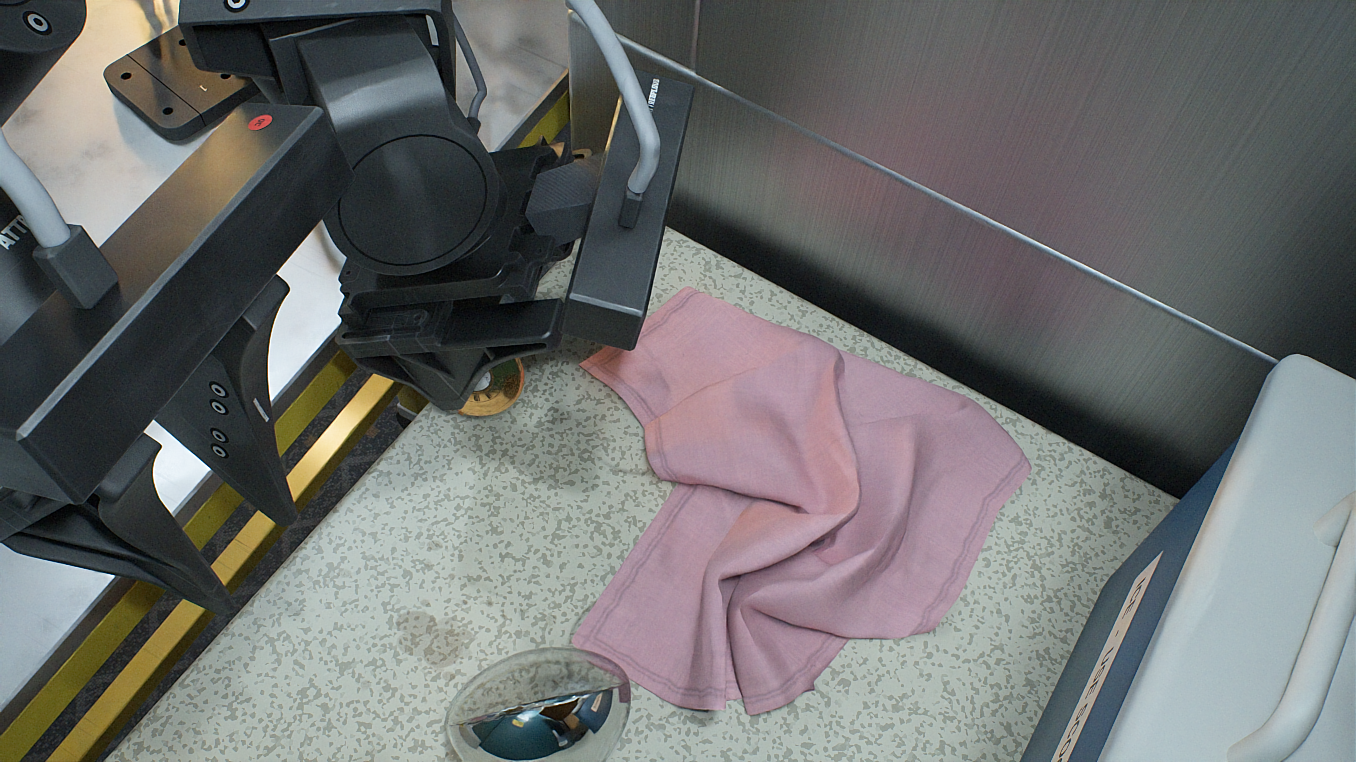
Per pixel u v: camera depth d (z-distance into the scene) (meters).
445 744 0.531
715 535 0.590
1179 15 0.444
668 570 0.578
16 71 0.292
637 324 0.434
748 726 0.542
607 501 0.599
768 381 0.607
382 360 0.529
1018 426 0.635
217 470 0.436
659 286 0.673
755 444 0.580
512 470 0.606
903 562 0.585
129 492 0.333
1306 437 0.416
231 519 1.536
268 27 0.375
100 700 1.199
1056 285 0.580
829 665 0.559
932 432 0.602
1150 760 0.352
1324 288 0.495
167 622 1.245
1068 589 0.585
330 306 0.621
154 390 0.288
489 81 0.714
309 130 0.325
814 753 0.537
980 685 0.557
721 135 0.639
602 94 0.671
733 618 0.543
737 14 0.569
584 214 0.462
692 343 0.649
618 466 0.610
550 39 0.736
